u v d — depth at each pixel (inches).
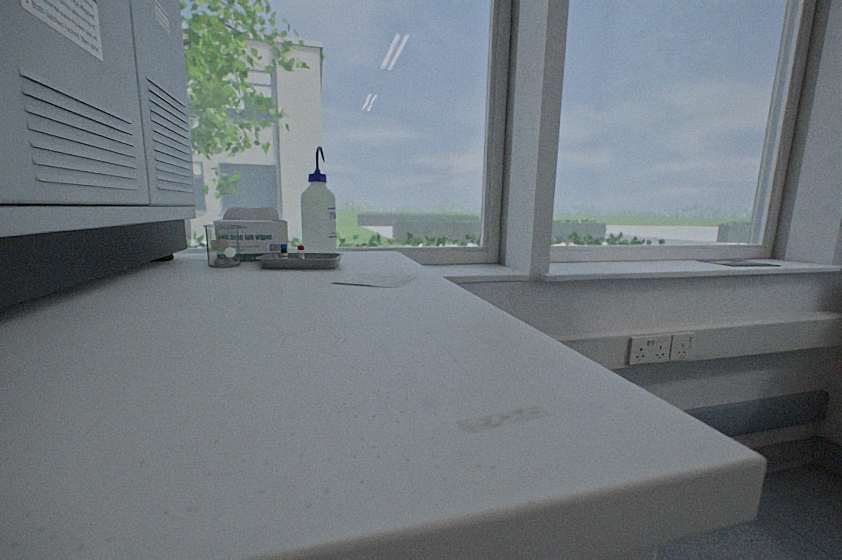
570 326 45.43
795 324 52.31
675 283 48.40
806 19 55.97
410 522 5.15
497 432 7.27
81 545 4.70
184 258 29.82
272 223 29.01
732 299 51.41
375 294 18.67
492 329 13.55
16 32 12.42
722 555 44.39
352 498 5.55
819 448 61.26
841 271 54.34
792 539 46.74
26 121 12.75
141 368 9.79
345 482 5.87
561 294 44.33
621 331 45.25
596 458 6.56
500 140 47.20
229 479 5.89
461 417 7.77
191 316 14.42
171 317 14.24
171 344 11.50
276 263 25.47
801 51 56.75
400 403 8.29
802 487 55.75
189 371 9.67
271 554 4.64
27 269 13.70
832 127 54.69
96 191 16.71
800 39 56.61
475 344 12.00
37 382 8.91
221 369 9.82
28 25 12.96
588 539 5.86
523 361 10.72
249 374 9.56
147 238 23.44
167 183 24.72
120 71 19.09
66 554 4.57
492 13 44.69
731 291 51.11
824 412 59.33
